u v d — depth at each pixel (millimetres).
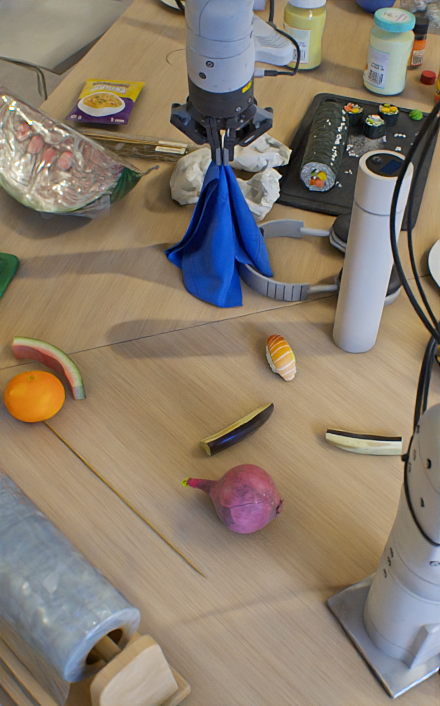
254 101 914
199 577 822
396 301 1117
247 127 963
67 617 595
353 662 765
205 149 1261
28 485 890
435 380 1020
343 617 787
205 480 854
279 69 1561
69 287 1112
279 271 1150
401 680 744
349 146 1364
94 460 917
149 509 876
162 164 1322
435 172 1337
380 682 752
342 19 1734
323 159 1231
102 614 598
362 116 1406
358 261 931
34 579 615
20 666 658
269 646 774
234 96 852
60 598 604
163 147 1333
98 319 1072
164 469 913
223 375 1013
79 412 964
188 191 1200
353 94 1505
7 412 959
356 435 933
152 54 1588
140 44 1617
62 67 2182
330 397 994
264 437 949
